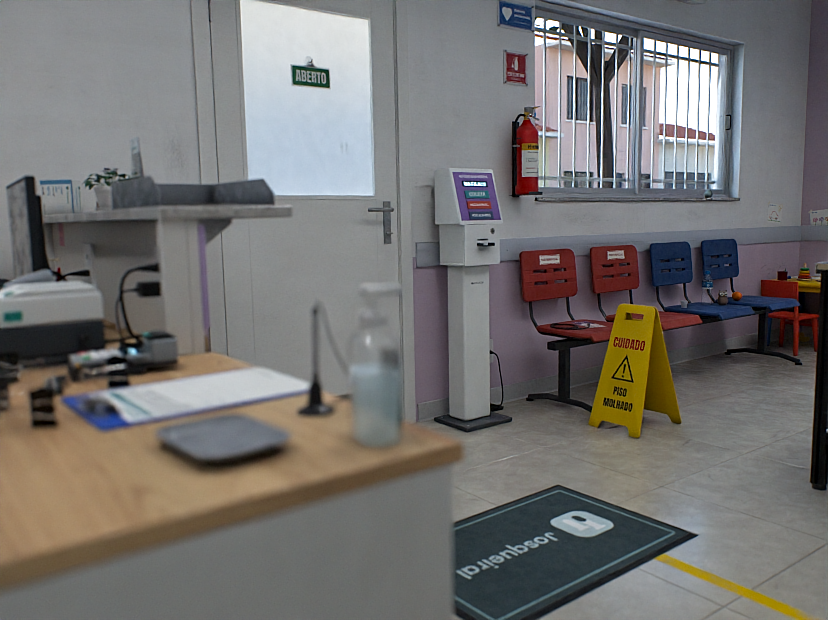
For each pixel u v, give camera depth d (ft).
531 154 12.283
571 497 8.537
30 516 2.190
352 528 2.559
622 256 14.331
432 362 12.005
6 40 7.963
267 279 10.090
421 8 11.225
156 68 8.940
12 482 2.483
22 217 5.647
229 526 2.279
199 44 9.187
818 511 8.053
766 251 18.154
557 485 8.963
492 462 9.880
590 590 6.441
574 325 12.543
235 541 2.293
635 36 14.952
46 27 8.183
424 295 11.775
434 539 2.795
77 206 8.121
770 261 18.317
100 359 4.098
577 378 14.209
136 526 2.106
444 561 2.837
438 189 11.314
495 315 12.766
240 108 9.626
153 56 8.906
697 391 13.573
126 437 2.981
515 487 8.942
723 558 7.002
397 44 10.971
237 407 3.428
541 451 10.290
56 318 4.441
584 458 9.959
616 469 9.505
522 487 8.937
